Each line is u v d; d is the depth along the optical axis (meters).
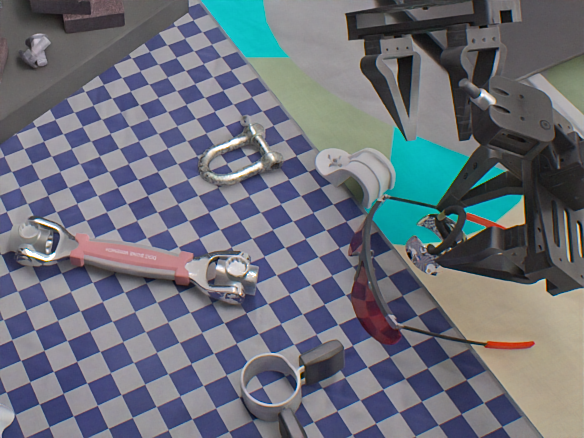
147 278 1.037
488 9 0.778
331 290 1.010
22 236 1.034
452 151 1.116
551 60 1.133
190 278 1.006
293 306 1.002
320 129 1.152
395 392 0.933
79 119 1.191
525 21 1.177
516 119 0.703
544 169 0.736
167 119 1.180
